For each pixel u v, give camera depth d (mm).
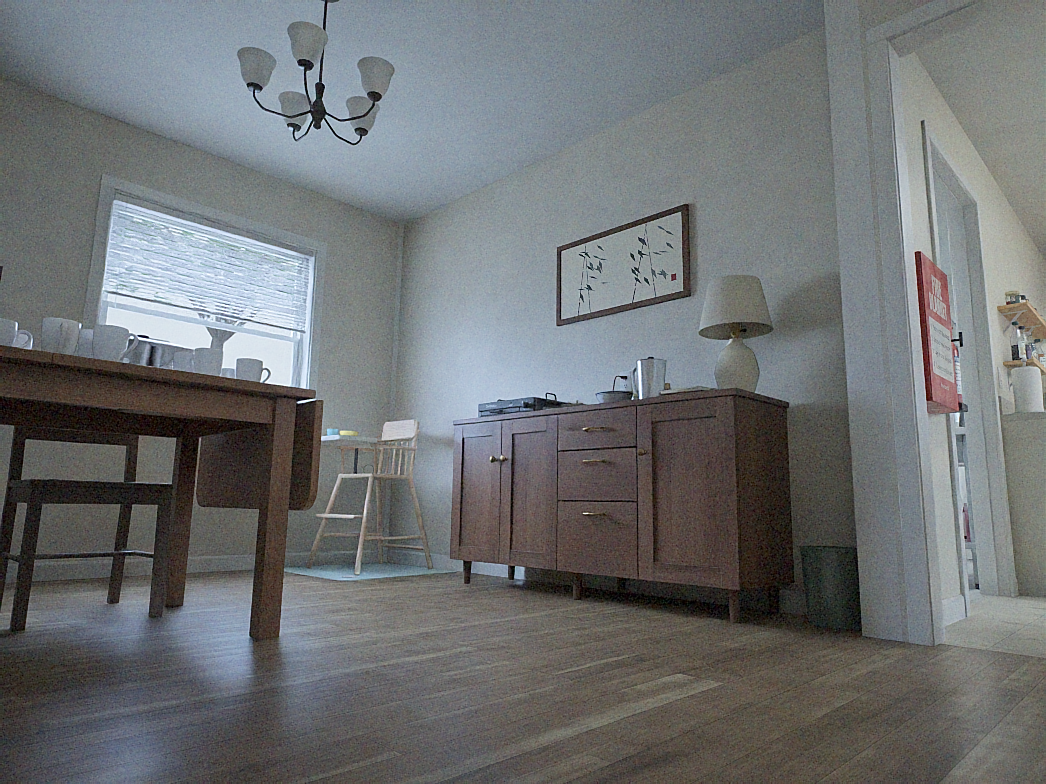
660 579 2584
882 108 2367
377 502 4379
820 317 2745
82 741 1129
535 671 1659
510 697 1432
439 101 3488
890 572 2178
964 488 5897
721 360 2750
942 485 2641
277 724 1232
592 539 2838
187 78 3335
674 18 2865
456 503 3488
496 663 1735
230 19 2919
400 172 4245
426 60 3166
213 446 2676
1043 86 3275
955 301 3653
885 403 2253
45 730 1178
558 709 1354
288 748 1114
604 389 3488
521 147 3922
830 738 1211
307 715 1287
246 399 2038
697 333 3141
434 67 3216
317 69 3247
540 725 1253
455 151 3980
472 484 3431
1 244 3285
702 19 2868
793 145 2923
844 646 2033
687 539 2533
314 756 1081
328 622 2278
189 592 2945
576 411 2990
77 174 3547
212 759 1061
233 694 1417
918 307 2323
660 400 2685
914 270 2335
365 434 4621
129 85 3400
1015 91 3318
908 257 2298
